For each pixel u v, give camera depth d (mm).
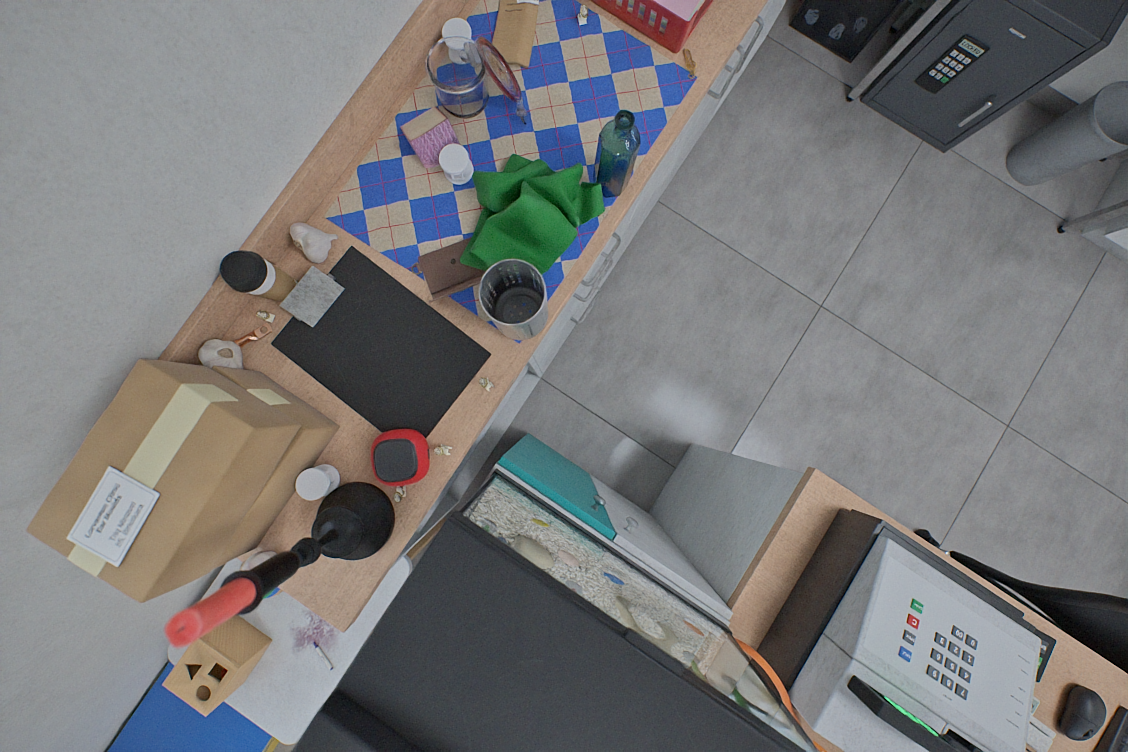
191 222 541
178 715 1136
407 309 676
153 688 1141
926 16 1305
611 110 704
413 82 709
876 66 1503
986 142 1661
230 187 560
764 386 1580
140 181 467
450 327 674
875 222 1632
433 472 660
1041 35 1218
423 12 654
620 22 720
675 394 1575
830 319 1601
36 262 428
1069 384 1590
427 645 434
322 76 584
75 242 447
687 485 1357
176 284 571
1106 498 1559
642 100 707
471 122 701
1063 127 1456
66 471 471
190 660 944
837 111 1665
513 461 823
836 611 698
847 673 623
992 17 1245
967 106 1474
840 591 705
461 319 679
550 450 1412
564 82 707
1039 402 1584
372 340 671
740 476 1077
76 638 799
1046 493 1559
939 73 1430
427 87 704
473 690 431
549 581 456
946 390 1585
